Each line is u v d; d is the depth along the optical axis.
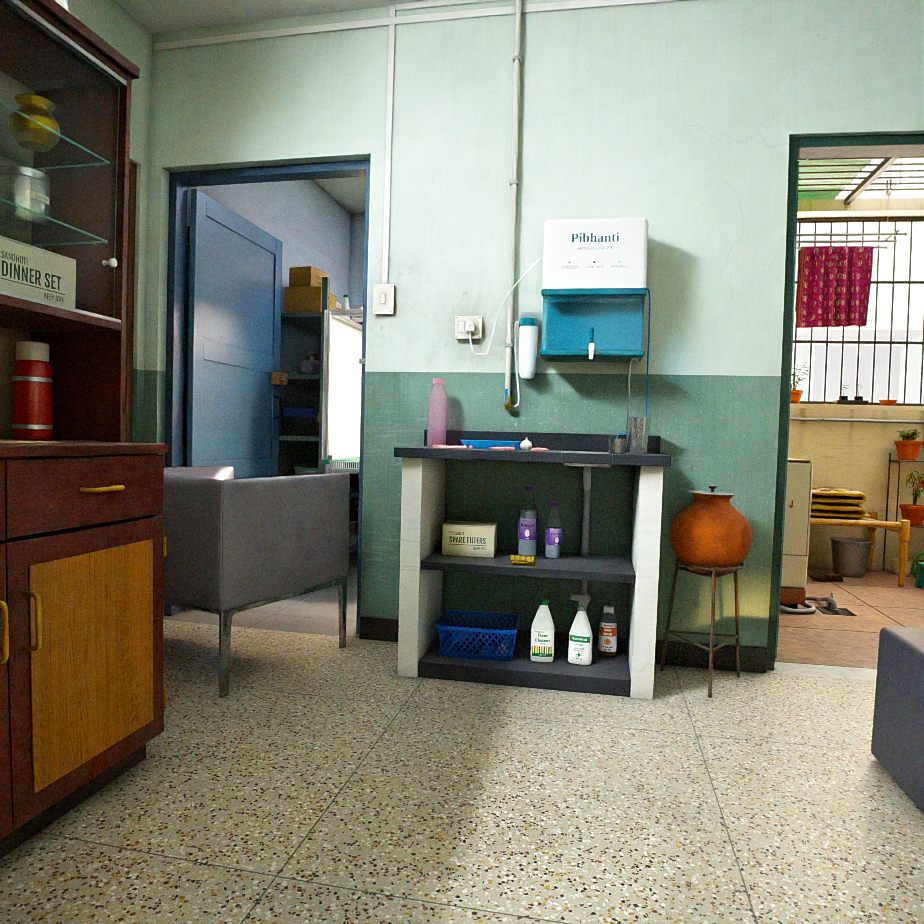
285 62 2.942
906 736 1.709
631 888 1.339
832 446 4.969
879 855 1.452
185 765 1.787
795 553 3.677
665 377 2.688
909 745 1.689
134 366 3.087
